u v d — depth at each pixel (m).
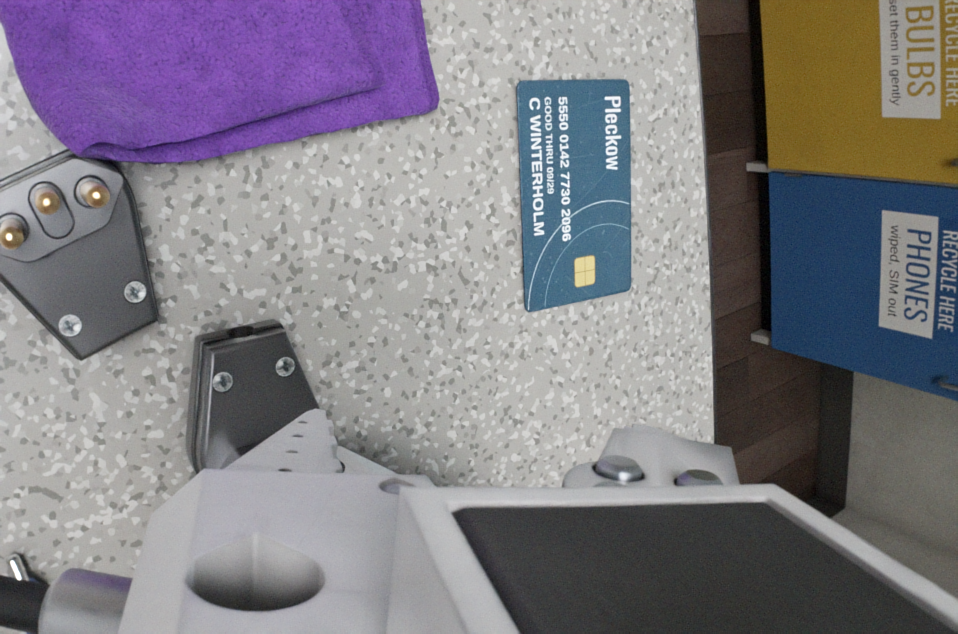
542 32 0.273
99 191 0.160
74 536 0.221
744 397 1.870
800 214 1.591
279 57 0.216
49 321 0.190
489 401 0.294
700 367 0.356
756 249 1.780
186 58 0.203
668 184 0.321
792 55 1.492
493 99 0.268
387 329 0.264
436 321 0.274
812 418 2.062
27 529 0.213
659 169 0.316
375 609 0.062
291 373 0.230
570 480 0.088
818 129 1.493
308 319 0.248
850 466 2.029
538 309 0.295
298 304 0.245
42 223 0.172
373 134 0.247
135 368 0.222
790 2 1.456
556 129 0.283
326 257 0.247
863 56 1.359
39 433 0.210
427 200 0.262
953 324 1.352
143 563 0.073
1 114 0.188
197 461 0.225
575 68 0.283
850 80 1.398
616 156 0.300
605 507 0.052
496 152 0.273
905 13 1.261
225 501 0.079
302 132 0.227
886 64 1.324
